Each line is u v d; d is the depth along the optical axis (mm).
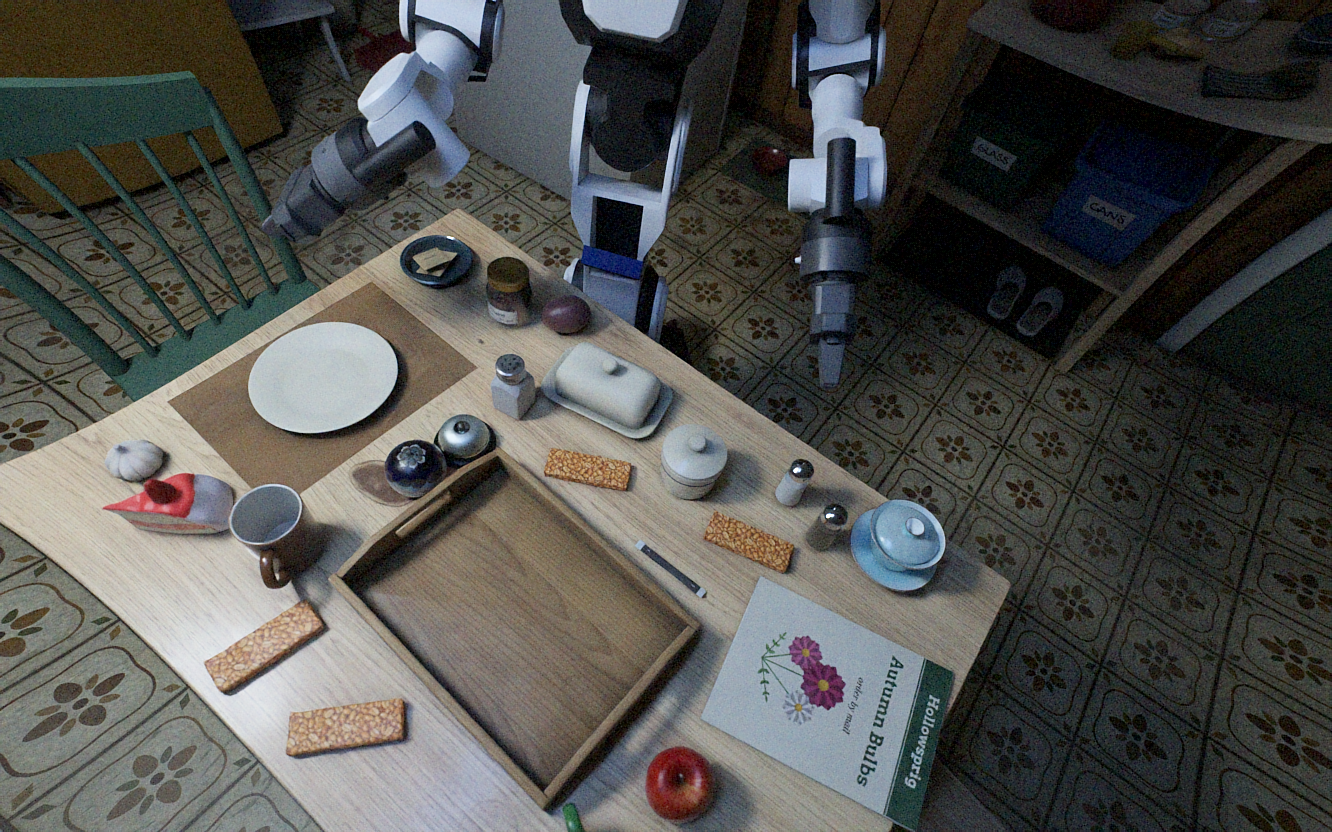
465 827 718
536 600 851
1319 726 1703
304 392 975
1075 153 2184
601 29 873
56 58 1888
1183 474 2076
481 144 2480
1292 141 1601
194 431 930
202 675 767
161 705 1408
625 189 1122
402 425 975
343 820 708
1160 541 1930
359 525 886
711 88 2339
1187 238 1788
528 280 1044
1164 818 1533
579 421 1016
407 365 1030
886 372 2156
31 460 884
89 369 1814
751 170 2641
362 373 1005
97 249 2036
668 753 730
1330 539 2004
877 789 783
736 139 2745
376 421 971
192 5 1998
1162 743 1618
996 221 2078
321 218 840
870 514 967
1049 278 2482
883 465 1957
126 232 2087
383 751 747
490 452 916
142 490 876
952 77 1887
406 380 1015
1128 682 1688
